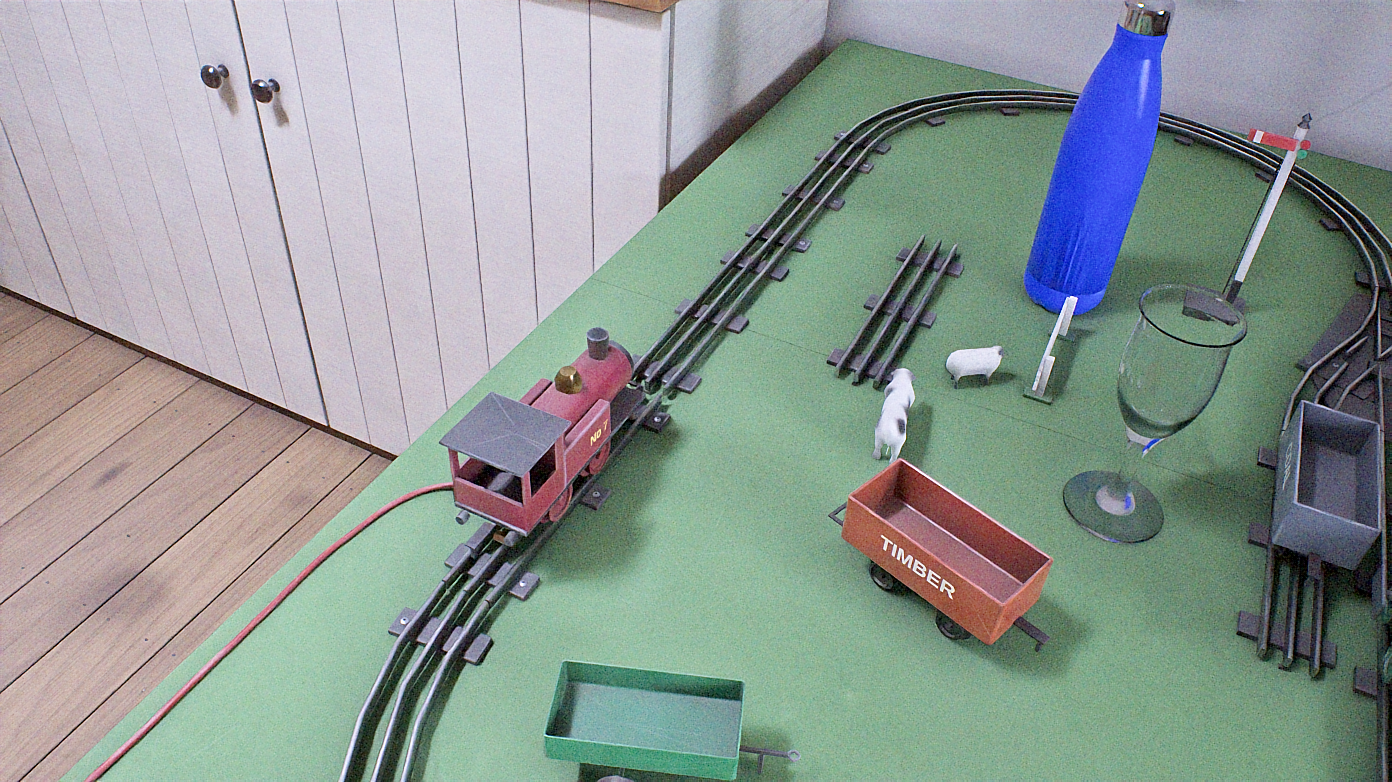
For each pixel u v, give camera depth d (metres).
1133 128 0.912
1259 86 1.384
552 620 0.731
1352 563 0.738
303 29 1.367
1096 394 0.952
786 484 0.845
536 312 1.474
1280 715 0.698
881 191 1.218
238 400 1.994
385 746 0.634
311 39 1.370
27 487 1.794
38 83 1.698
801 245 1.110
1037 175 1.270
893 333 1.007
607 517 0.808
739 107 1.395
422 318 1.592
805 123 1.344
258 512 1.780
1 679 1.501
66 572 1.658
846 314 1.027
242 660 0.691
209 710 0.661
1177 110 1.449
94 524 1.738
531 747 0.655
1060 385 0.960
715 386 0.934
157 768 0.628
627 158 1.253
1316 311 1.076
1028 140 1.342
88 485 1.805
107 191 1.783
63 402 1.965
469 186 1.393
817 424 0.902
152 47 1.522
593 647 0.715
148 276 1.878
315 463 1.877
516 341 1.526
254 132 1.525
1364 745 0.682
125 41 1.540
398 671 0.692
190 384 2.023
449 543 0.779
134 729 0.647
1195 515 0.840
